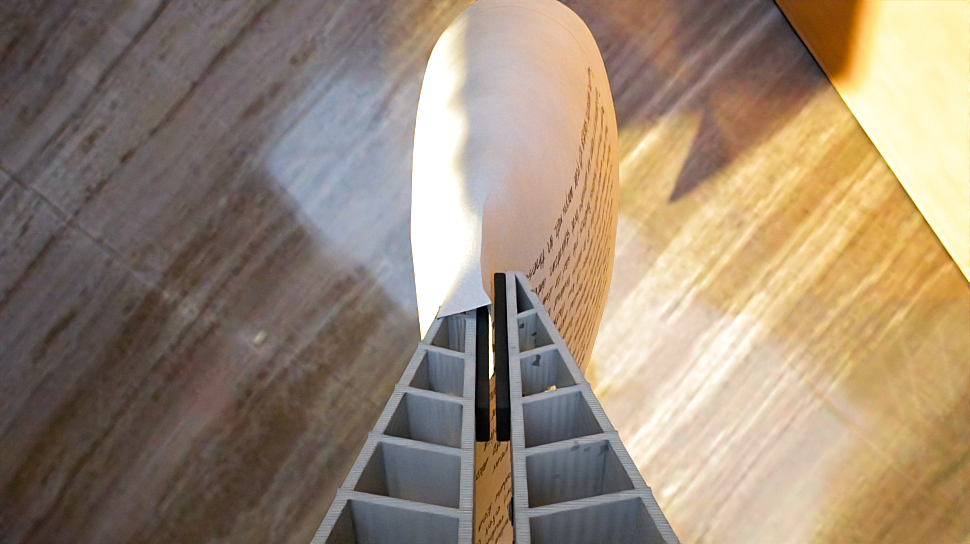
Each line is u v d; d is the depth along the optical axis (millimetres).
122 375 412
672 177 400
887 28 329
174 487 406
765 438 388
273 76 417
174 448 407
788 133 398
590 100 257
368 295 406
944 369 385
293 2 419
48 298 417
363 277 407
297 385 405
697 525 387
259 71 418
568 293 210
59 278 418
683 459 390
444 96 224
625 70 405
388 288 406
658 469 390
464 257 127
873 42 344
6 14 430
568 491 102
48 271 418
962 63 300
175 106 420
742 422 389
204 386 408
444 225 145
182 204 416
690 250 397
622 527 93
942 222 375
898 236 391
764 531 385
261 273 411
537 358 114
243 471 404
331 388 404
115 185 419
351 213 410
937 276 388
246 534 402
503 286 129
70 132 423
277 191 413
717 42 403
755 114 399
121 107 422
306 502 401
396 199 408
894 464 383
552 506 89
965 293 387
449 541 91
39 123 424
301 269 409
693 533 387
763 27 402
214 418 407
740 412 390
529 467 98
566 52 256
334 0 418
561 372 114
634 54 405
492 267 137
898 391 385
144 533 405
